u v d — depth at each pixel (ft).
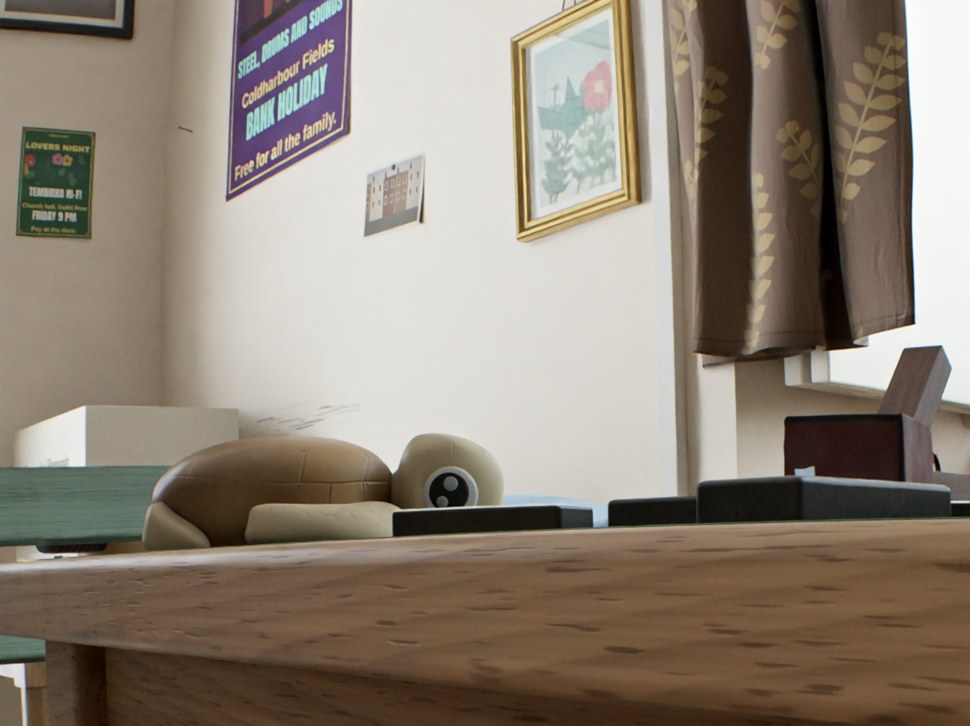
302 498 1.316
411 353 5.715
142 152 7.698
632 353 4.637
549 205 4.904
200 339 7.424
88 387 7.635
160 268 7.857
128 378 7.792
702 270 3.896
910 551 0.415
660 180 4.382
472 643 0.600
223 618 0.801
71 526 3.120
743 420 4.307
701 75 3.796
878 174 3.503
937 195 4.416
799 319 3.699
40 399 7.450
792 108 3.603
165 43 7.703
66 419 6.466
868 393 4.328
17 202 7.229
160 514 1.309
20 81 7.137
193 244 7.471
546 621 0.558
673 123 4.353
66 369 7.536
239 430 7.064
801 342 3.706
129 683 1.294
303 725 1.008
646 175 4.507
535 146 4.943
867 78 3.478
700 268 3.897
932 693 0.411
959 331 4.523
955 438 5.045
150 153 7.732
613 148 4.604
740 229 3.892
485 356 5.302
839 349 3.995
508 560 0.576
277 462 1.314
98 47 7.424
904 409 2.111
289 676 1.020
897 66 3.440
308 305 6.406
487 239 5.243
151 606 0.893
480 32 5.192
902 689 0.420
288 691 1.023
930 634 0.410
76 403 7.596
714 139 3.834
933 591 0.408
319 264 6.304
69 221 7.447
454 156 5.385
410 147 5.638
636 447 4.658
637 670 0.517
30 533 3.047
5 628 1.200
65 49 7.290
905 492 0.828
